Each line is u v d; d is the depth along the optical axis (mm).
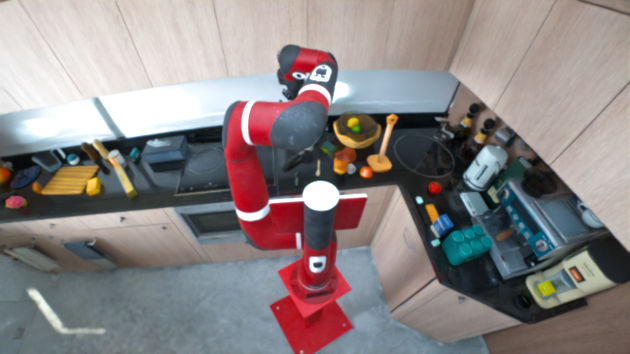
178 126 1533
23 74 918
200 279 1879
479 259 1041
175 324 1642
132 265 1830
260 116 508
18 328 1525
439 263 1038
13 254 1405
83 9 792
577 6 573
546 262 865
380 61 1168
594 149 598
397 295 1514
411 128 1688
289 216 650
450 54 1159
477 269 1010
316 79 606
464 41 1076
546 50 696
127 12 837
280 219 659
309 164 1442
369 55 1139
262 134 520
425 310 1284
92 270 1874
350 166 1354
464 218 1192
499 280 970
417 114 1694
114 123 1463
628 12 462
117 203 1256
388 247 1629
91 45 899
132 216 1326
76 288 1767
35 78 945
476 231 1013
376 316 1700
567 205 824
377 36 1066
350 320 1688
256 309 1741
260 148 1529
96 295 1739
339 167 1288
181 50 999
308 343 1579
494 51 914
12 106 1017
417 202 1263
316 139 527
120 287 1798
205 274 1908
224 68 1102
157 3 836
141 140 1551
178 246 1658
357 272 1930
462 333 1254
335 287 1002
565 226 747
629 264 640
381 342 1579
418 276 1228
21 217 1181
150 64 1019
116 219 1328
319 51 763
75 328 1566
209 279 1882
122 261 1758
